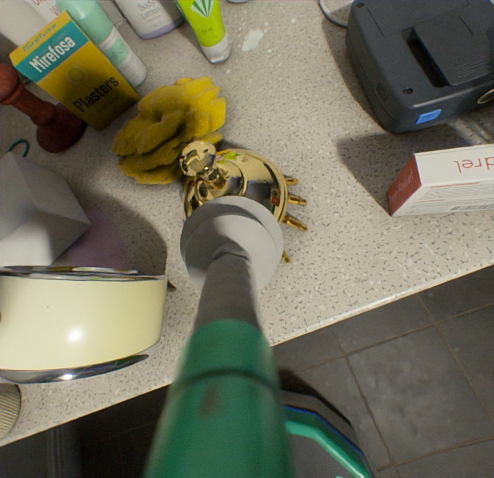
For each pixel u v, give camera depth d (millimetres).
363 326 902
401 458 776
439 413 783
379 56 187
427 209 172
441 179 132
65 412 211
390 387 833
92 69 247
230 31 290
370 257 183
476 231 171
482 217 172
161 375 199
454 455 748
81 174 287
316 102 233
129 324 142
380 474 778
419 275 172
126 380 205
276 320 188
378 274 179
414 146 198
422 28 174
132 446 991
